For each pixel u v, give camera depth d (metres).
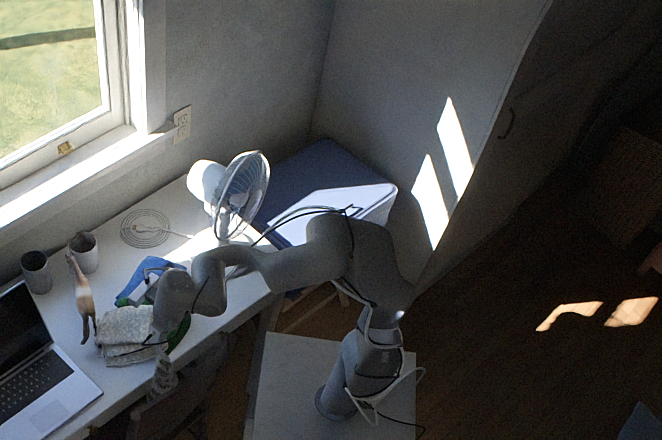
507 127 1.957
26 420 1.643
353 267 2.671
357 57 1.983
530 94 1.853
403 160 2.123
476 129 1.806
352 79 2.065
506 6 1.461
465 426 2.490
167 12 1.520
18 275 1.892
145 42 1.535
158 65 1.626
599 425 2.495
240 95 1.966
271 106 2.116
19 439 1.619
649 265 2.778
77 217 1.882
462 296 2.770
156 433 1.791
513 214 2.899
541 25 1.439
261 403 1.799
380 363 1.397
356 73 2.034
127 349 1.720
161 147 1.882
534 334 2.687
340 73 2.088
